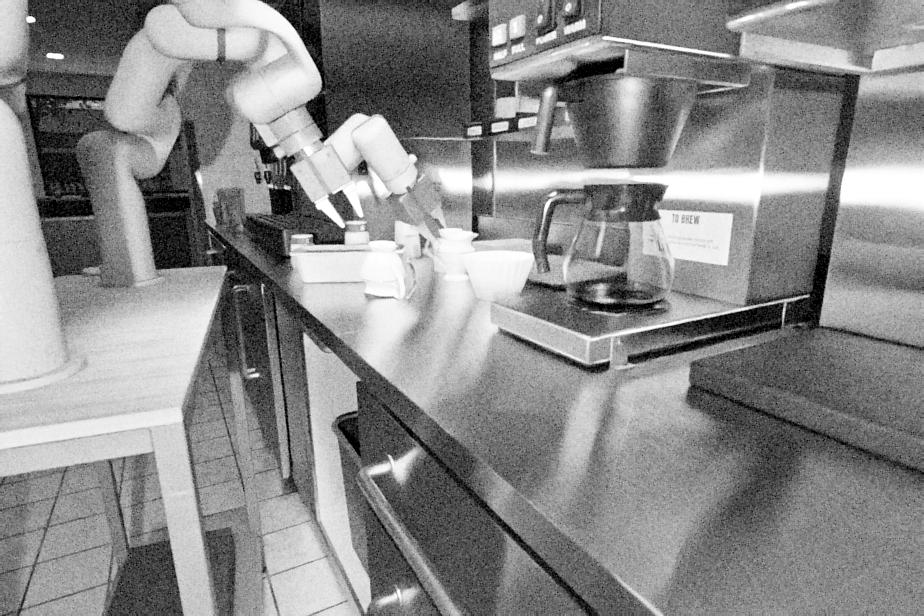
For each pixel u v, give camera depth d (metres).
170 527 0.538
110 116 1.026
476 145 1.923
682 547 0.342
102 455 0.501
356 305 1.010
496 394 0.587
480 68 1.832
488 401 0.569
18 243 0.551
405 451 0.685
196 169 3.239
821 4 0.439
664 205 0.872
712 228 0.800
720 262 0.796
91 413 0.503
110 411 0.507
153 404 0.521
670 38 0.595
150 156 1.136
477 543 0.534
